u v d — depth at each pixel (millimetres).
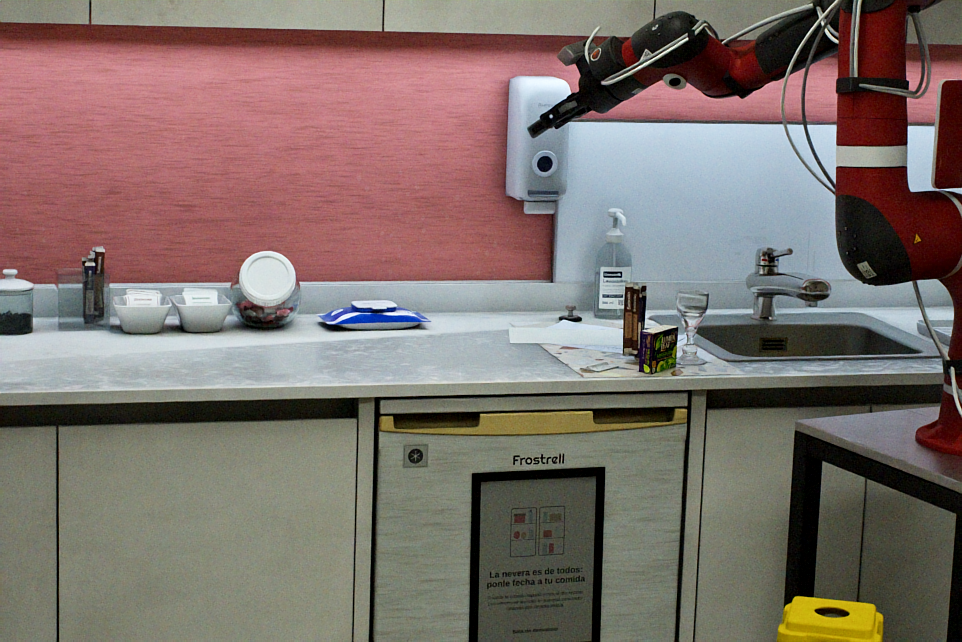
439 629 3482
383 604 3448
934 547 3712
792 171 4142
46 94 3757
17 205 3779
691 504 3573
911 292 4257
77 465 3286
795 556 3303
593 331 3877
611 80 3292
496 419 3439
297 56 3862
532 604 3516
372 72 3904
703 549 3595
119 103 3793
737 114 4107
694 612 3613
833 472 3633
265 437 3357
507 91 3978
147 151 3822
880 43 3001
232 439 3343
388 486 3413
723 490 3584
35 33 3733
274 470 3371
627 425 3501
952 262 3102
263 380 3367
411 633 3471
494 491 3461
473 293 4015
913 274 3075
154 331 3707
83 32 3754
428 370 3490
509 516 3476
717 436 3563
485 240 4021
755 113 4117
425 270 4000
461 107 3960
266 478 3370
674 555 3569
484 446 3444
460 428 3426
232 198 3879
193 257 3880
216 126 3847
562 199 3950
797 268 4184
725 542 3603
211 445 3336
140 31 3780
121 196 3825
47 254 3809
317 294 3936
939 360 3733
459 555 3467
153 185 3836
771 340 4051
